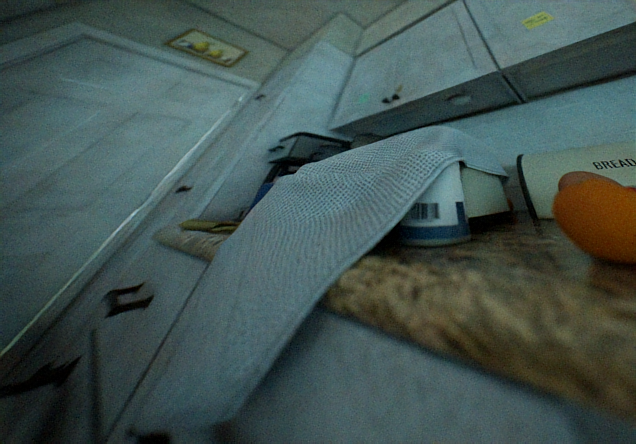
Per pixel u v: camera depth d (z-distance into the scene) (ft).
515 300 0.268
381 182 0.726
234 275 0.607
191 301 0.776
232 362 0.389
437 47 2.858
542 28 1.904
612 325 0.215
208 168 2.662
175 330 0.720
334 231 0.587
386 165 0.958
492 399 0.253
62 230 2.584
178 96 4.044
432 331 0.288
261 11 5.266
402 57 3.290
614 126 1.875
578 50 1.700
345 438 0.306
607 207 0.357
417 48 3.219
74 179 2.809
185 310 0.762
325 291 0.423
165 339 0.739
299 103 3.117
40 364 1.701
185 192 2.548
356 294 0.381
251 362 0.378
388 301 0.343
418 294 0.327
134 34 3.952
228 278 0.612
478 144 1.326
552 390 0.213
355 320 0.407
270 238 0.678
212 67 4.703
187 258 1.043
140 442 0.385
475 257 0.415
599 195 0.381
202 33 4.838
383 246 0.555
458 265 0.368
